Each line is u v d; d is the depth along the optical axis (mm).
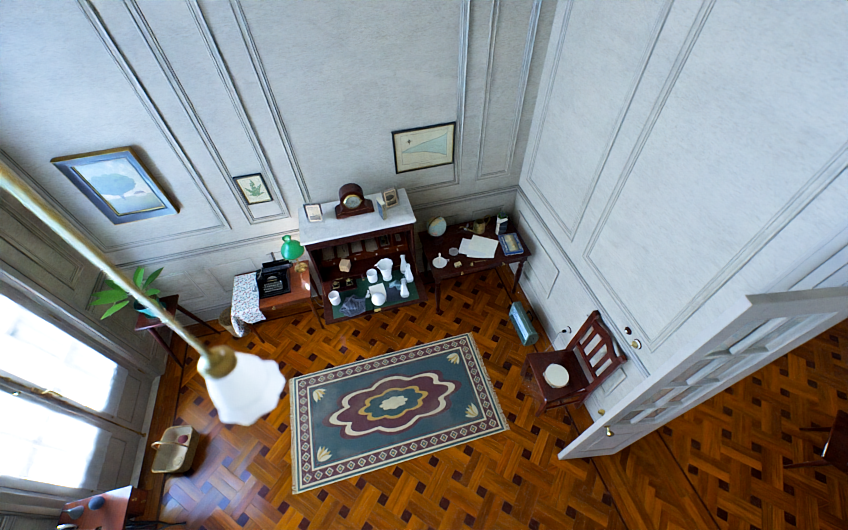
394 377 3637
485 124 3159
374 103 2776
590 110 2486
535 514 2891
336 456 3194
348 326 4034
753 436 3205
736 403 3388
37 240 2687
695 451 3143
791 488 2951
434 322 4035
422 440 3257
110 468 2933
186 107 2452
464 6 2428
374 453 3200
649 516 2861
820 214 1368
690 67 1733
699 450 3147
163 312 580
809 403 3369
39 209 402
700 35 1654
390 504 2962
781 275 1518
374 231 3114
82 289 2994
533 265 3917
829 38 1236
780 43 1371
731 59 1550
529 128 3327
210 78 2368
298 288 3543
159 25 2101
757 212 1584
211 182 2914
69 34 2029
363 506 2958
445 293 4280
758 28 1429
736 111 1576
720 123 1654
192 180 2852
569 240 3077
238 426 3387
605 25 2189
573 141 2748
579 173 2763
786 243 1501
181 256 3362
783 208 1478
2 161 2403
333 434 3311
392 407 3450
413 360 3747
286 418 3421
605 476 3043
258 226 3362
